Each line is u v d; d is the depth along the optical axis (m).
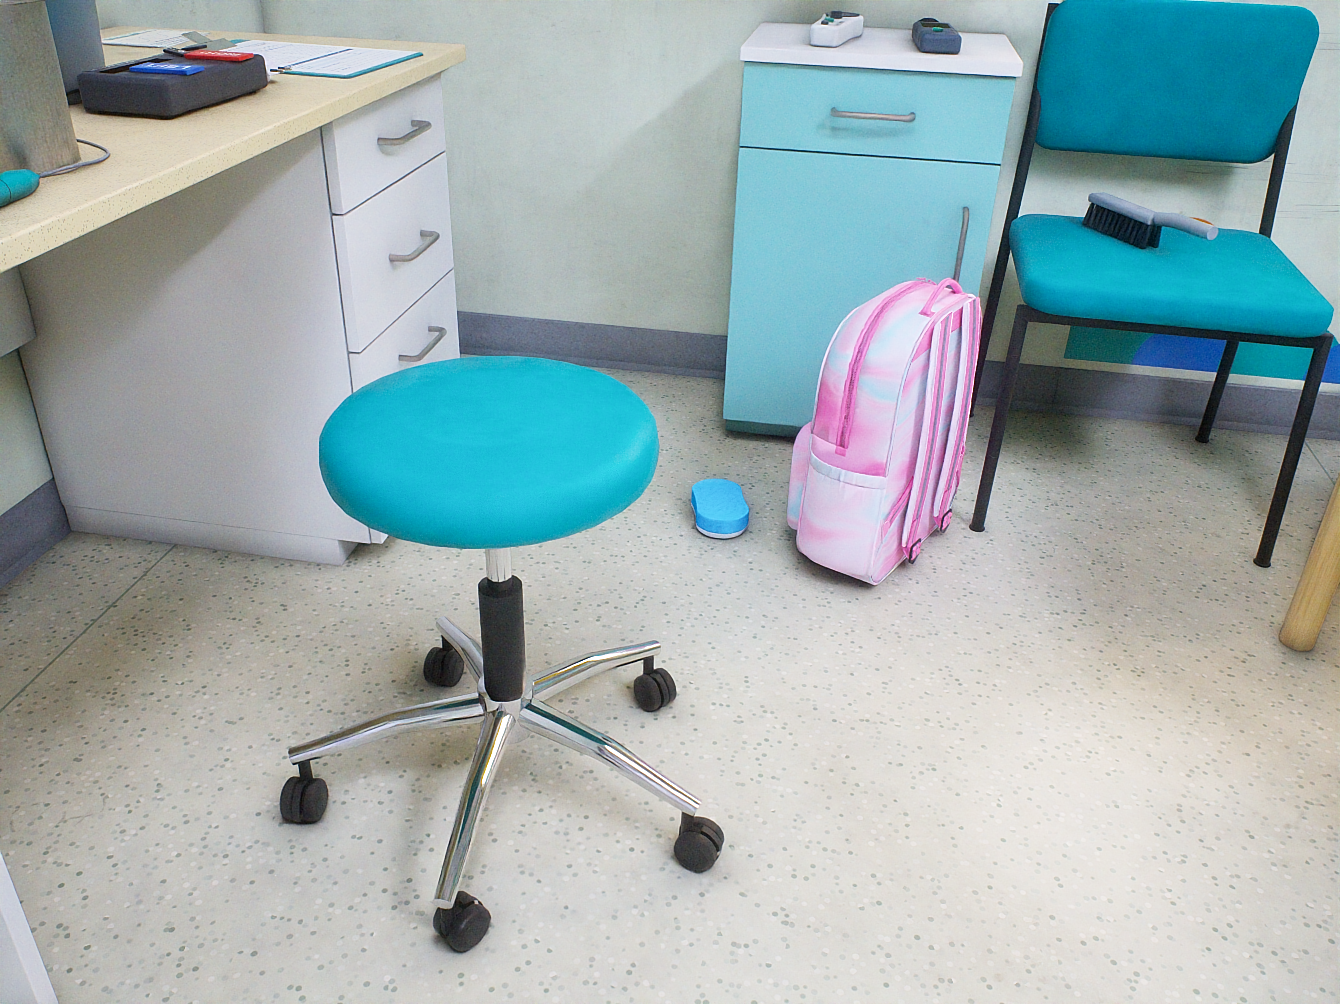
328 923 1.198
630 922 1.210
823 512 1.724
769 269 2.000
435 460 1.030
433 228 1.823
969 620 1.711
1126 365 2.306
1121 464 2.174
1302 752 1.473
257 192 1.504
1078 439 2.264
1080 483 2.102
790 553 1.863
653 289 2.413
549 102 2.258
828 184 1.909
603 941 1.188
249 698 1.511
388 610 1.694
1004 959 1.182
